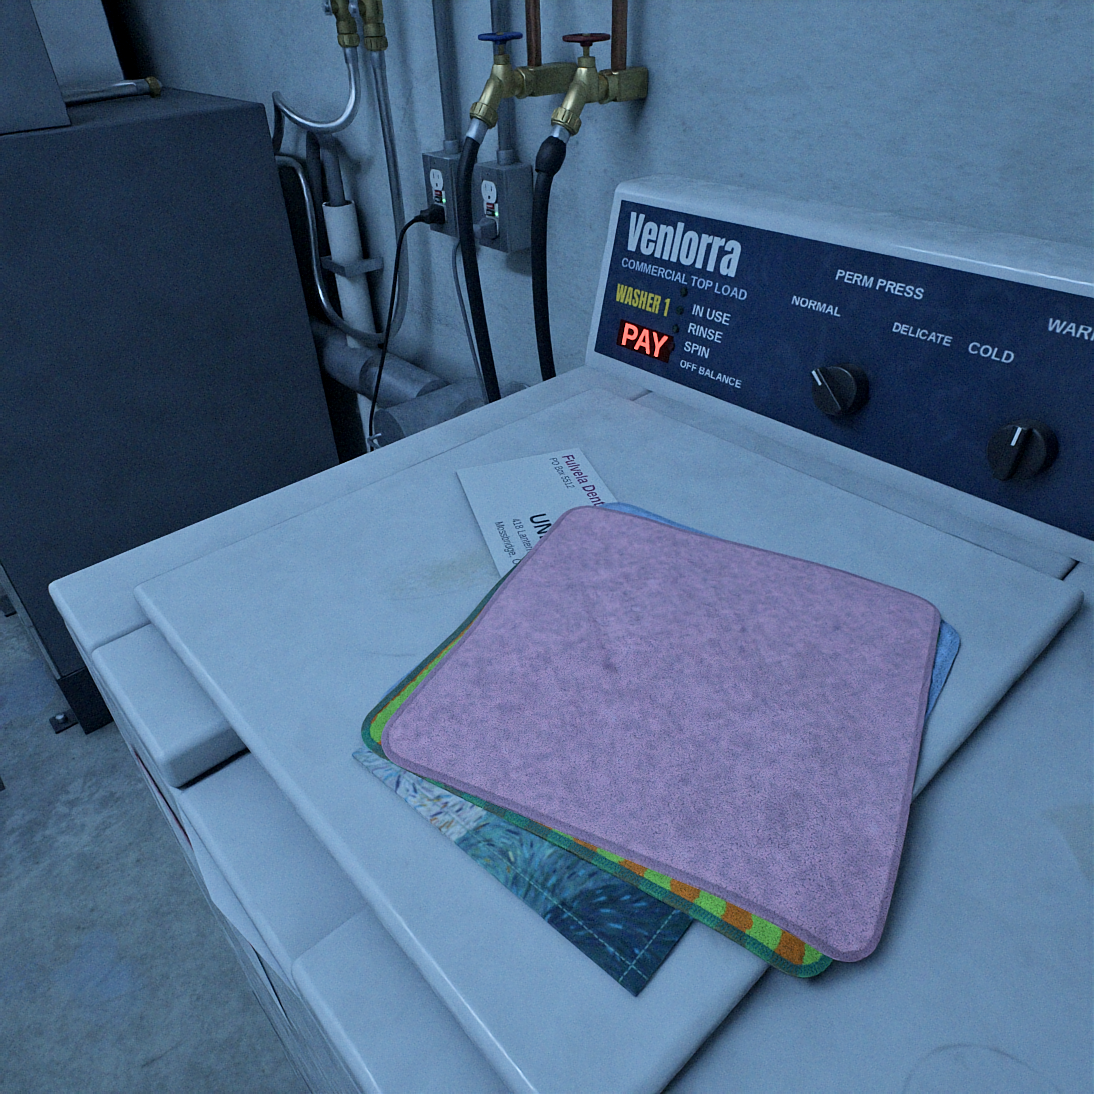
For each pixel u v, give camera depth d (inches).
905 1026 12.64
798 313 26.55
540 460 25.77
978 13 26.64
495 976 12.75
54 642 60.46
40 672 71.77
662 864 13.85
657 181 30.92
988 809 15.78
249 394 62.58
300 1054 25.38
